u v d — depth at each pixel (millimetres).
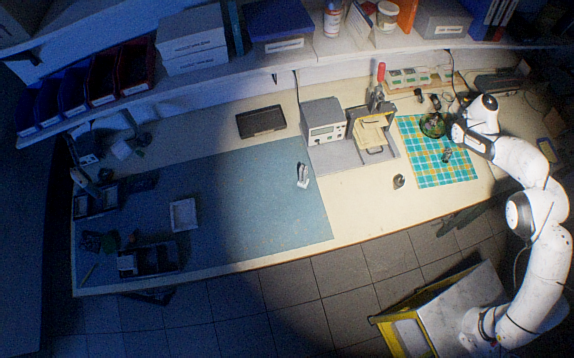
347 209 1139
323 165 1209
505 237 1940
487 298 966
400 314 1144
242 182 1196
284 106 1366
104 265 1040
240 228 1111
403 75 1348
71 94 886
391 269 1894
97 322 1716
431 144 1258
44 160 2152
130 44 909
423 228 2012
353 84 1423
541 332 574
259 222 1121
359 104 1365
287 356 1662
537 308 555
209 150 1269
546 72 1527
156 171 1227
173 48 813
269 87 1379
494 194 1145
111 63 945
